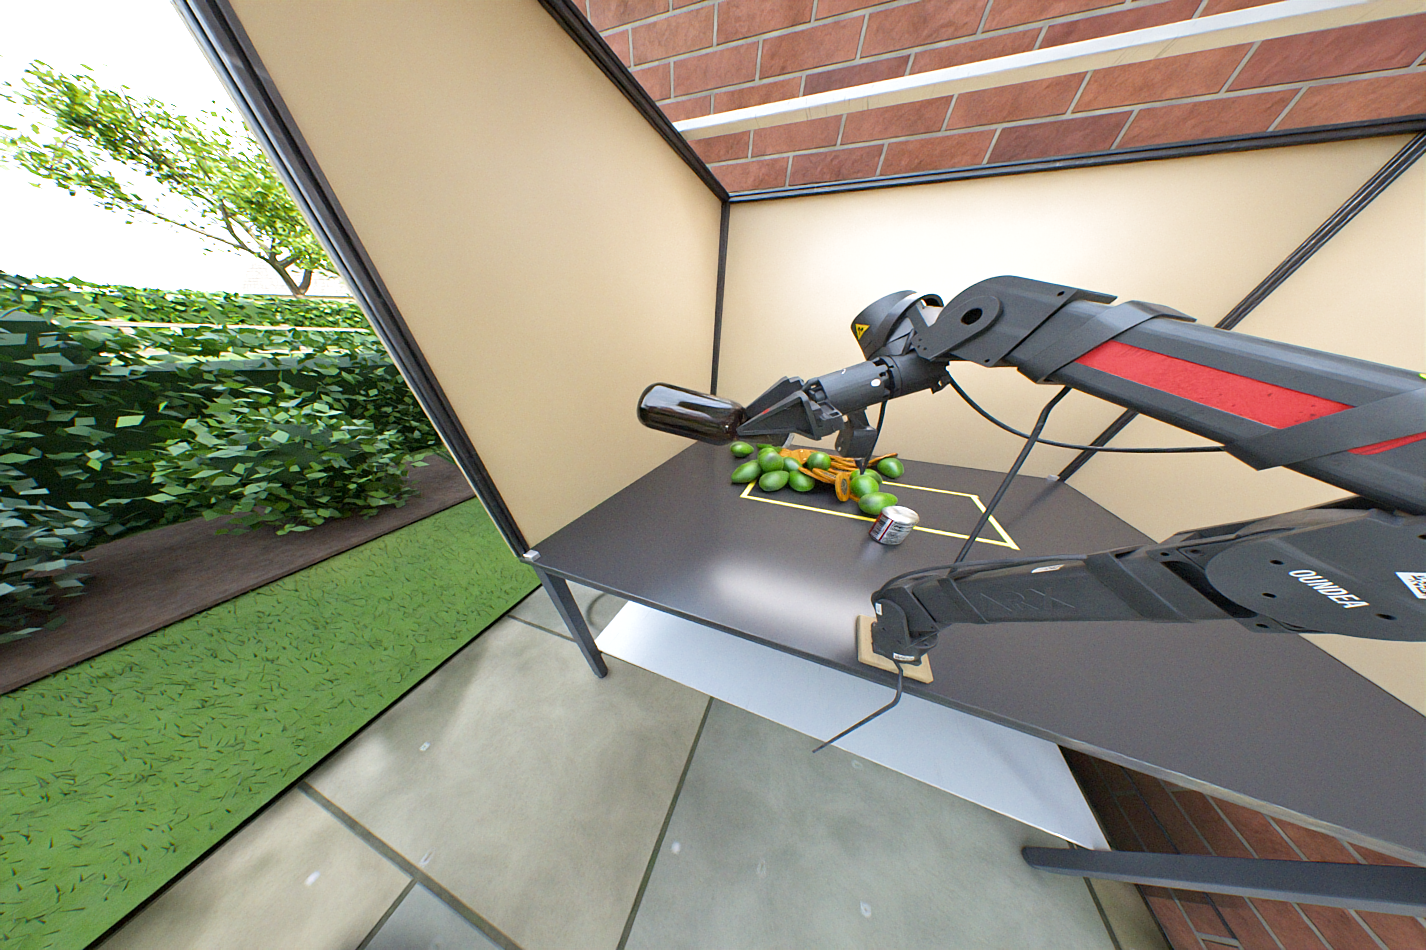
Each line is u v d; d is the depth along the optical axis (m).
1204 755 0.317
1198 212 0.605
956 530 0.691
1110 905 0.629
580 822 0.713
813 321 0.944
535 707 0.928
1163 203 0.613
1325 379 0.128
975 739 0.727
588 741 0.855
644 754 0.832
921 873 0.659
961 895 0.634
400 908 0.600
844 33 0.649
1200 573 0.182
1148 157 0.579
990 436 0.971
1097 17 0.555
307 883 0.623
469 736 0.857
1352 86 0.522
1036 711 0.351
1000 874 0.661
